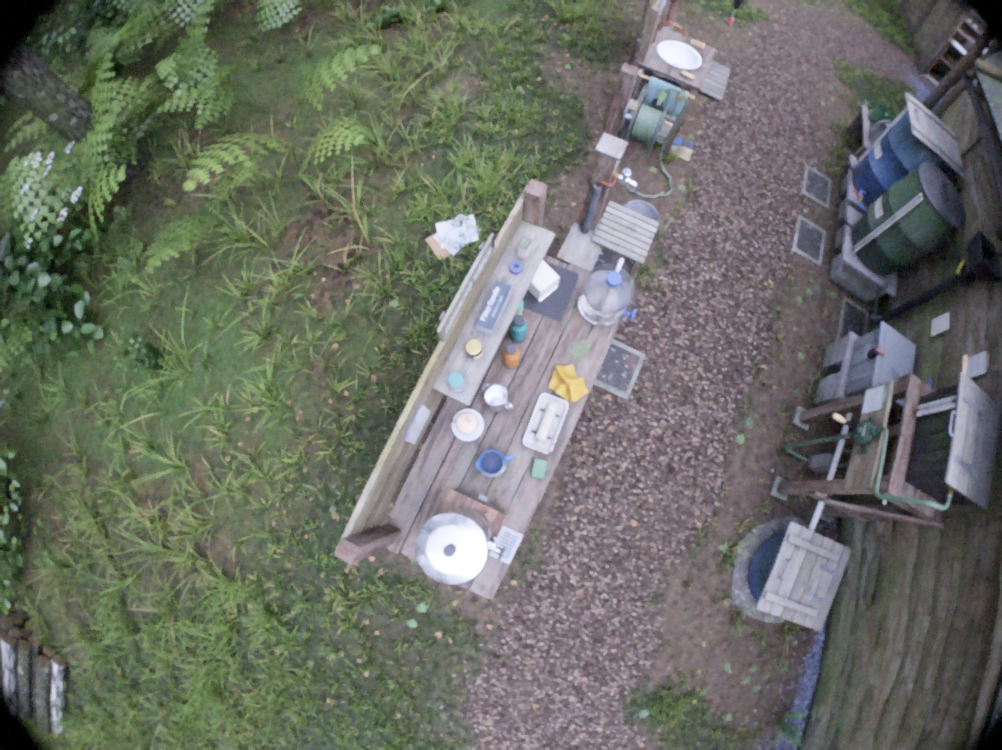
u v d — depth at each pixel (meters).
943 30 3.226
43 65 1.592
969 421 1.422
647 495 2.838
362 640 2.622
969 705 1.046
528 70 3.613
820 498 2.355
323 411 2.951
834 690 2.238
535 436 2.075
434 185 3.326
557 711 2.525
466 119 3.475
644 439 2.915
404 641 2.632
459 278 3.152
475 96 3.538
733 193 3.336
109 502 2.735
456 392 1.750
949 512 1.683
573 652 2.618
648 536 2.780
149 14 2.781
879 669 1.885
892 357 2.343
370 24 3.509
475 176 3.321
